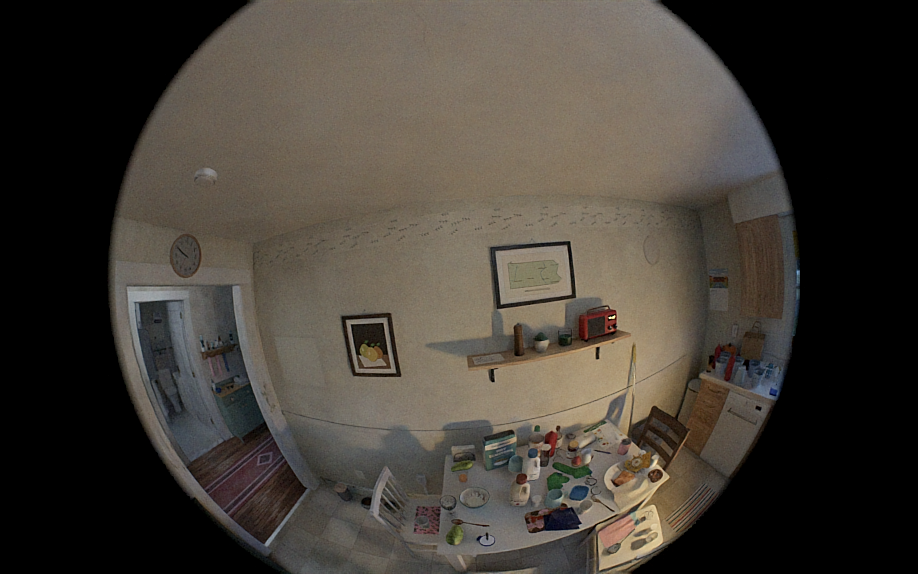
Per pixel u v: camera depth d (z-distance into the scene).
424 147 0.650
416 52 0.261
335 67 0.245
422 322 1.183
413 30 0.200
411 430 1.164
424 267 1.189
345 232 1.201
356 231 1.200
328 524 0.643
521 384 1.164
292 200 0.805
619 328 1.155
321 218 1.136
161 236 0.318
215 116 0.165
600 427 1.058
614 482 0.522
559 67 0.287
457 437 1.164
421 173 0.840
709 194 0.731
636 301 1.155
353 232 1.200
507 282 1.169
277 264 1.212
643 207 1.165
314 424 1.185
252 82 0.161
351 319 1.183
